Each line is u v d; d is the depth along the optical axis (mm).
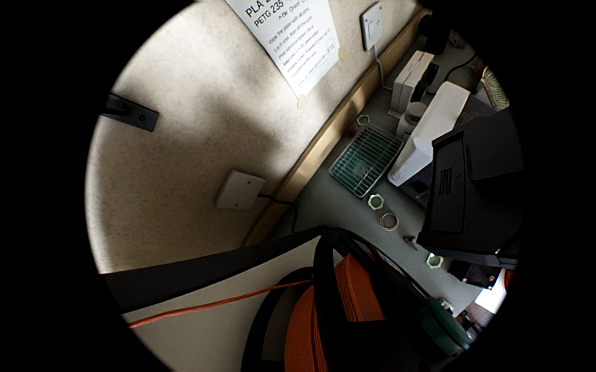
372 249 126
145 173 108
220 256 91
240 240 373
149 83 66
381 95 330
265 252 131
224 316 57
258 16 84
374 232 306
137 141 85
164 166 124
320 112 275
